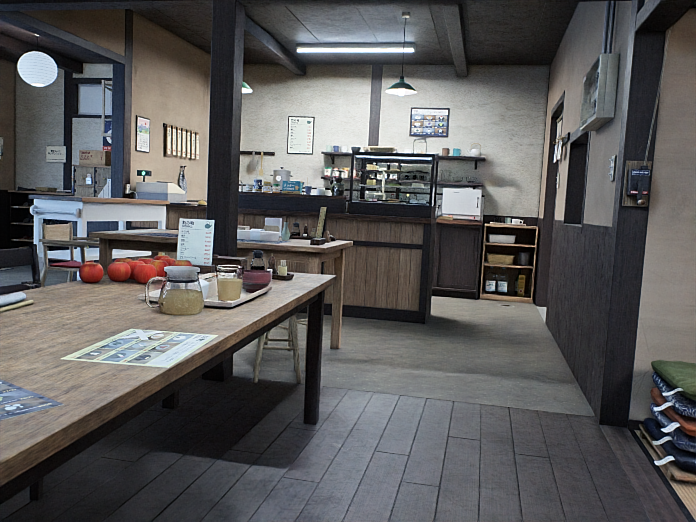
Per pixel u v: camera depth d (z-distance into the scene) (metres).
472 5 5.095
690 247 2.812
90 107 8.325
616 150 3.028
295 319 3.378
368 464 2.379
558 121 6.333
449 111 7.269
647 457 2.586
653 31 2.768
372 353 4.154
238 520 1.915
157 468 2.248
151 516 1.912
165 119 6.433
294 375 3.536
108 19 5.377
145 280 2.218
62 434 0.851
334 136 7.590
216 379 3.348
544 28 5.628
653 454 2.624
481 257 7.335
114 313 1.663
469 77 7.203
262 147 7.792
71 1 3.348
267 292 2.178
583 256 3.763
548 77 7.023
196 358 1.290
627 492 2.247
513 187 7.199
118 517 1.897
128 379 1.082
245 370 3.588
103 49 5.329
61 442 0.850
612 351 2.913
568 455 2.565
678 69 2.764
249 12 5.602
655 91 2.786
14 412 0.893
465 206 6.954
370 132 7.488
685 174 2.792
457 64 6.625
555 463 2.476
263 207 5.500
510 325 5.434
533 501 2.140
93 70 8.192
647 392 2.900
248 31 5.762
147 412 2.818
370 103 7.460
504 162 7.197
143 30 5.920
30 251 2.710
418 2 3.063
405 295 5.338
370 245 5.356
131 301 1.859
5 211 8.437
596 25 3.920
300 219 5.479
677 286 2.836
